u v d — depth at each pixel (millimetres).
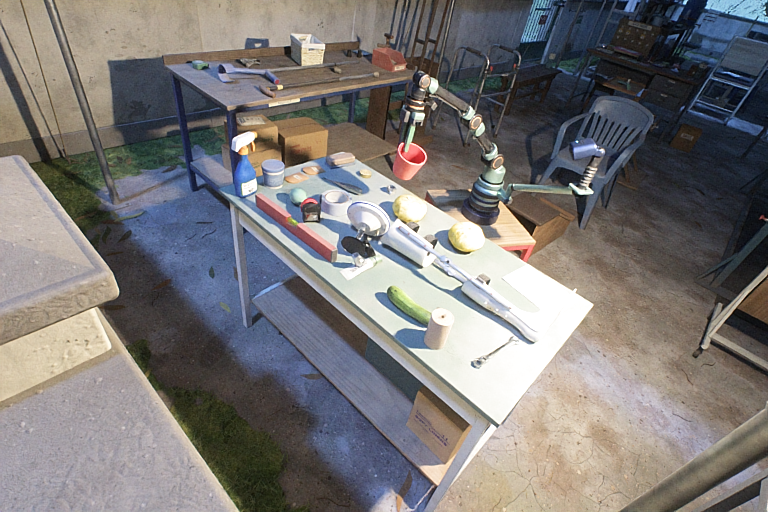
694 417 2008
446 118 4605
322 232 1403
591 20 8177
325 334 1811
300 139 2753
